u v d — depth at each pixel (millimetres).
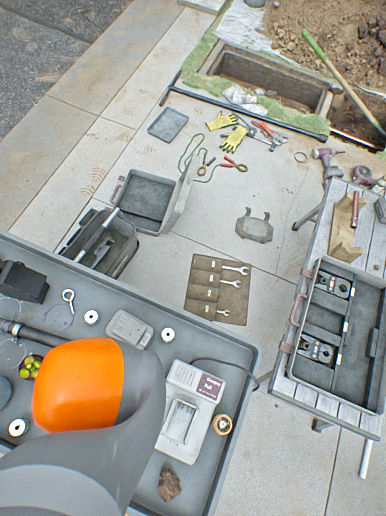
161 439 732
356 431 1123
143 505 721
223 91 2462
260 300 1803
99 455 292
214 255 1883
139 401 410
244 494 1422
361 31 2757
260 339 1713
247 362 877
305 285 1324
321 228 1449
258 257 1912
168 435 722
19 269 769
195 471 760
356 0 2867
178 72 2452
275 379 1157
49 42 2470
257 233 1918
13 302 867
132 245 1710
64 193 1938
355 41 2787
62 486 252
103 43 2541
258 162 2212
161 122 2251
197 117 2316
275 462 1487
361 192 1563
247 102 2377
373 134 2904
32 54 2396
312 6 2930
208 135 2258
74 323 864
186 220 1956
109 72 2422
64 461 271
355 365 1204
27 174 1976
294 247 1970
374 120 2645
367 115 2630
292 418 1573
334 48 2705
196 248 1887
